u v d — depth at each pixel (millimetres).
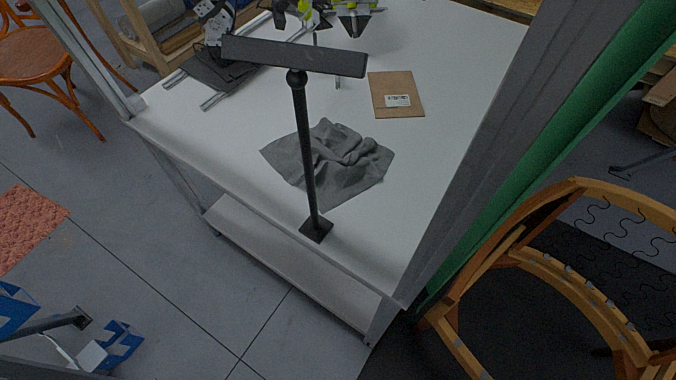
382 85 1038
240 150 889
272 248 1346
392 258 725
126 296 1455
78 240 1601
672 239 1648
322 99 1004
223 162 866
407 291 624
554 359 1335
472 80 1065
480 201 312
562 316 1430
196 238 1617
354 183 829
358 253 731
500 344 1364
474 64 1112
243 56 376
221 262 1551
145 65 2361
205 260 1555
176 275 1512
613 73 212
